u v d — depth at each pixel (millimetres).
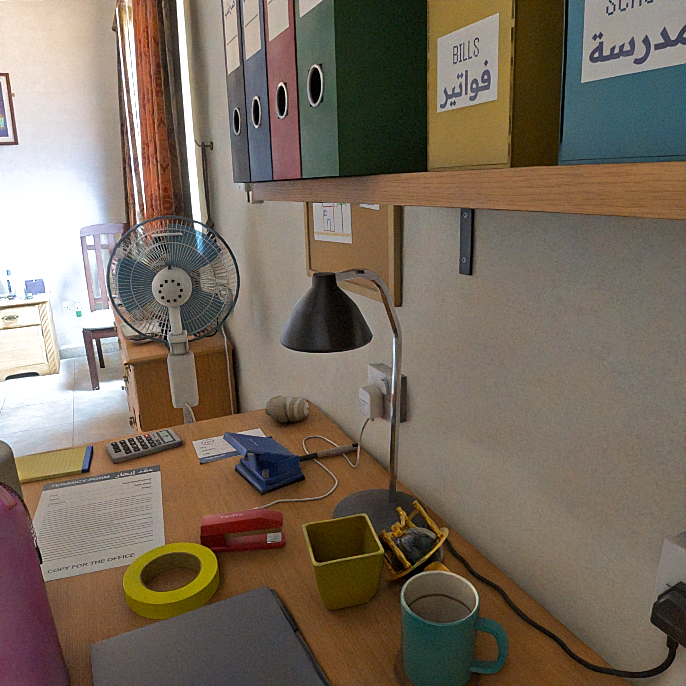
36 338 3836
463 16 312
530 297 645
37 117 3850
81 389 3626
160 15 2024
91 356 3541
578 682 558
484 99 306
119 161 4161
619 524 569
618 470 562
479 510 800
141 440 1130
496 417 735
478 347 749
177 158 2167
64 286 4201
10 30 3644
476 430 780
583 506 613
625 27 221
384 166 416
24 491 965
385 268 929
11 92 3731
